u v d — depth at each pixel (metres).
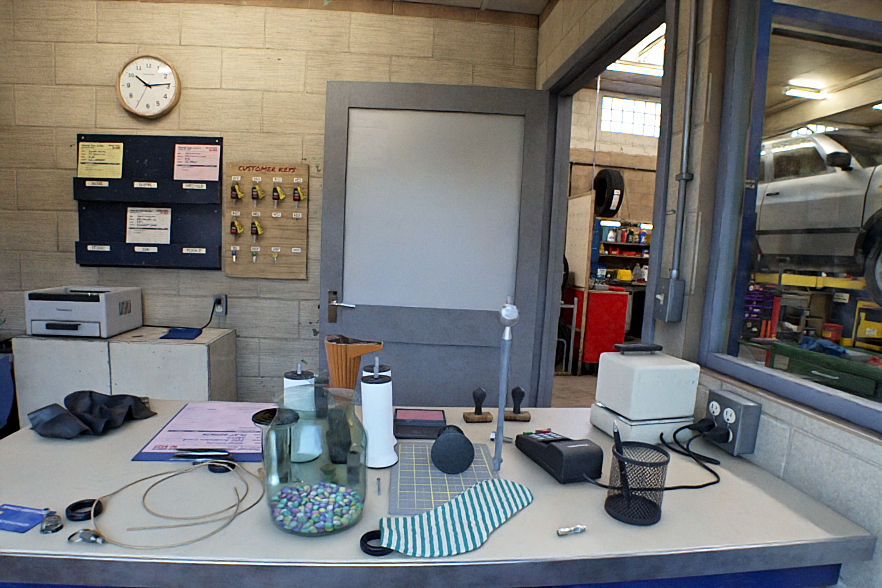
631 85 7.514
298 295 2.474
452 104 2.206
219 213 2.374
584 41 1.811
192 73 2.269
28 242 2.307
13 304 2.342
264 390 2.528
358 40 2.319
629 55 6.371
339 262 2.313
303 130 2.359
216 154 2.326
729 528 0.671
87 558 0.543
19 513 0.613
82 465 0.768
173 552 0.567
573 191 8.065
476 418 1.088
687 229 1.168
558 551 0.614
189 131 2.310
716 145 1.105
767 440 0.886
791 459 0.826
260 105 2.323
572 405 4.327
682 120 1.187
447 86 2.194
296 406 0.833
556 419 1.134
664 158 1.247
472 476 0.819
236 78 2.292
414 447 0.933
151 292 2.402
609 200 7.399
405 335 2.359
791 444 0.830
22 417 2.018
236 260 2.406
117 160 2.279
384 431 0.837
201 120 2.306
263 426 0.741
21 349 1.977
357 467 0.773
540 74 2.356
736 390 0.979
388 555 0.594
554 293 2.377
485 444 0.962
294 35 2.288
